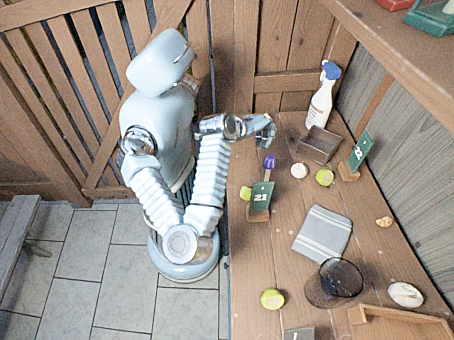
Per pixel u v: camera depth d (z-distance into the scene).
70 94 1.335
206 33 0.999
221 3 0.861
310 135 0.995
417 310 0.596
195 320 1.511
